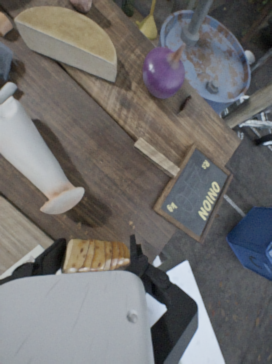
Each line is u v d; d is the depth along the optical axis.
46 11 0.158
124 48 0.213
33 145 0.122
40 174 0.119
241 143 1.394
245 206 1.264
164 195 0.177
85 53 0.164
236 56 0.403
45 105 0.167
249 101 0.481
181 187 0.188
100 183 0.168
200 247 1.073
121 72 0.204
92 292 0.063
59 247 0.126
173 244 1.019
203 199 0.195
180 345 0.056
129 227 0.168
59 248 0.126
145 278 0.092
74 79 0.188
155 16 1.383
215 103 0.337
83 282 0.070
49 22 0.155
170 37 0.344
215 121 0.237
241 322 1.054
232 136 0.242
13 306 0.056
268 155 1.470
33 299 0.059
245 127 1.451
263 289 1.159
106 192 0.168
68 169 0.161
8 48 0.155
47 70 0.175
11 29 0.172
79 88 0.182
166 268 0.371
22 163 0.116
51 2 0.193
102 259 0.125
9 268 0.132
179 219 0.180
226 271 1.096
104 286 0.067
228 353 0.986
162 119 0.209
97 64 0.175
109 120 0.186
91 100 0.184
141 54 0.220
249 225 1.115
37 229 0.144
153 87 0.181
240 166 1.335
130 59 0.212
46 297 0.060
